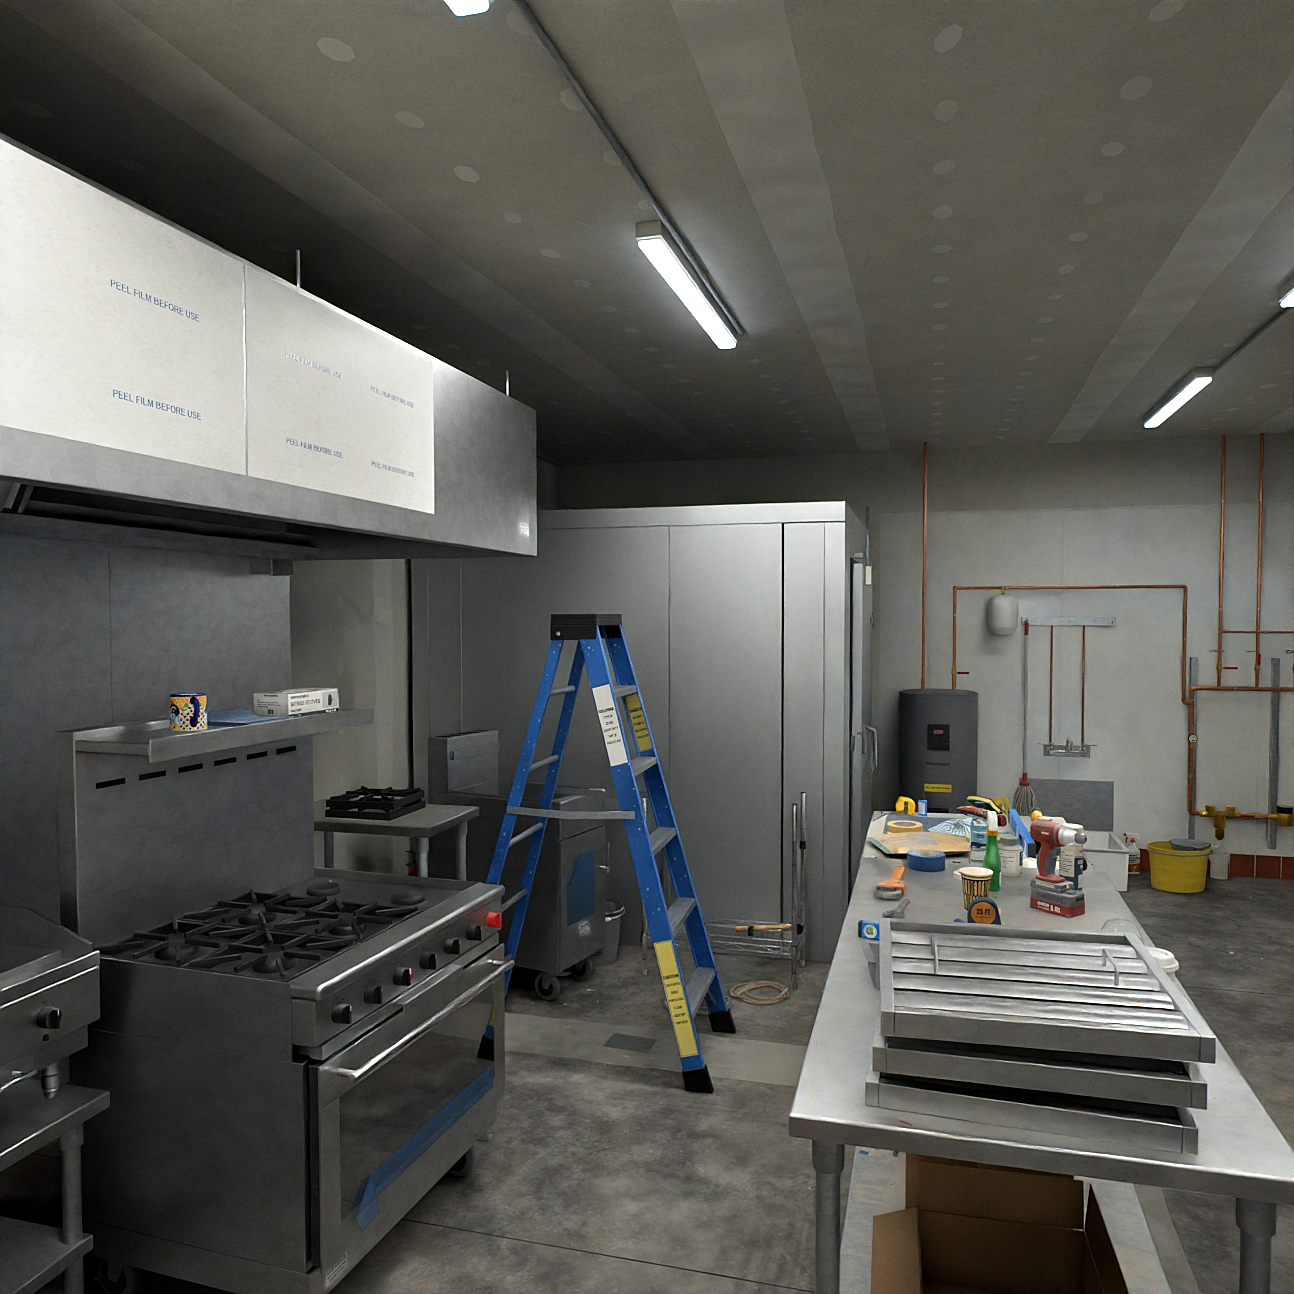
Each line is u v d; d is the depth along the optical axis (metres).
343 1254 2.352
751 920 5.132
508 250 3.236
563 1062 3.914
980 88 2.245
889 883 2.961
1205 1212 2.925
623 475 7.734
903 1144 1.605
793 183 2.736
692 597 5.154
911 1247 2.066
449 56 2.114
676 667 5.190
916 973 1.883
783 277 3.498
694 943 4.215
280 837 3.174
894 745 7.260
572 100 2.294
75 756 2.458
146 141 2.490
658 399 5.465
